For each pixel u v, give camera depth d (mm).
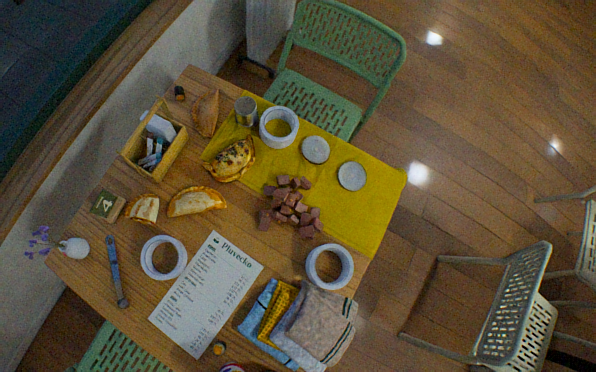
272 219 716
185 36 1299
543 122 1530
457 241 1341
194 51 1438
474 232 1347
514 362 734
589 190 906
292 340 575
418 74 1702
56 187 1029
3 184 906
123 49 1067
